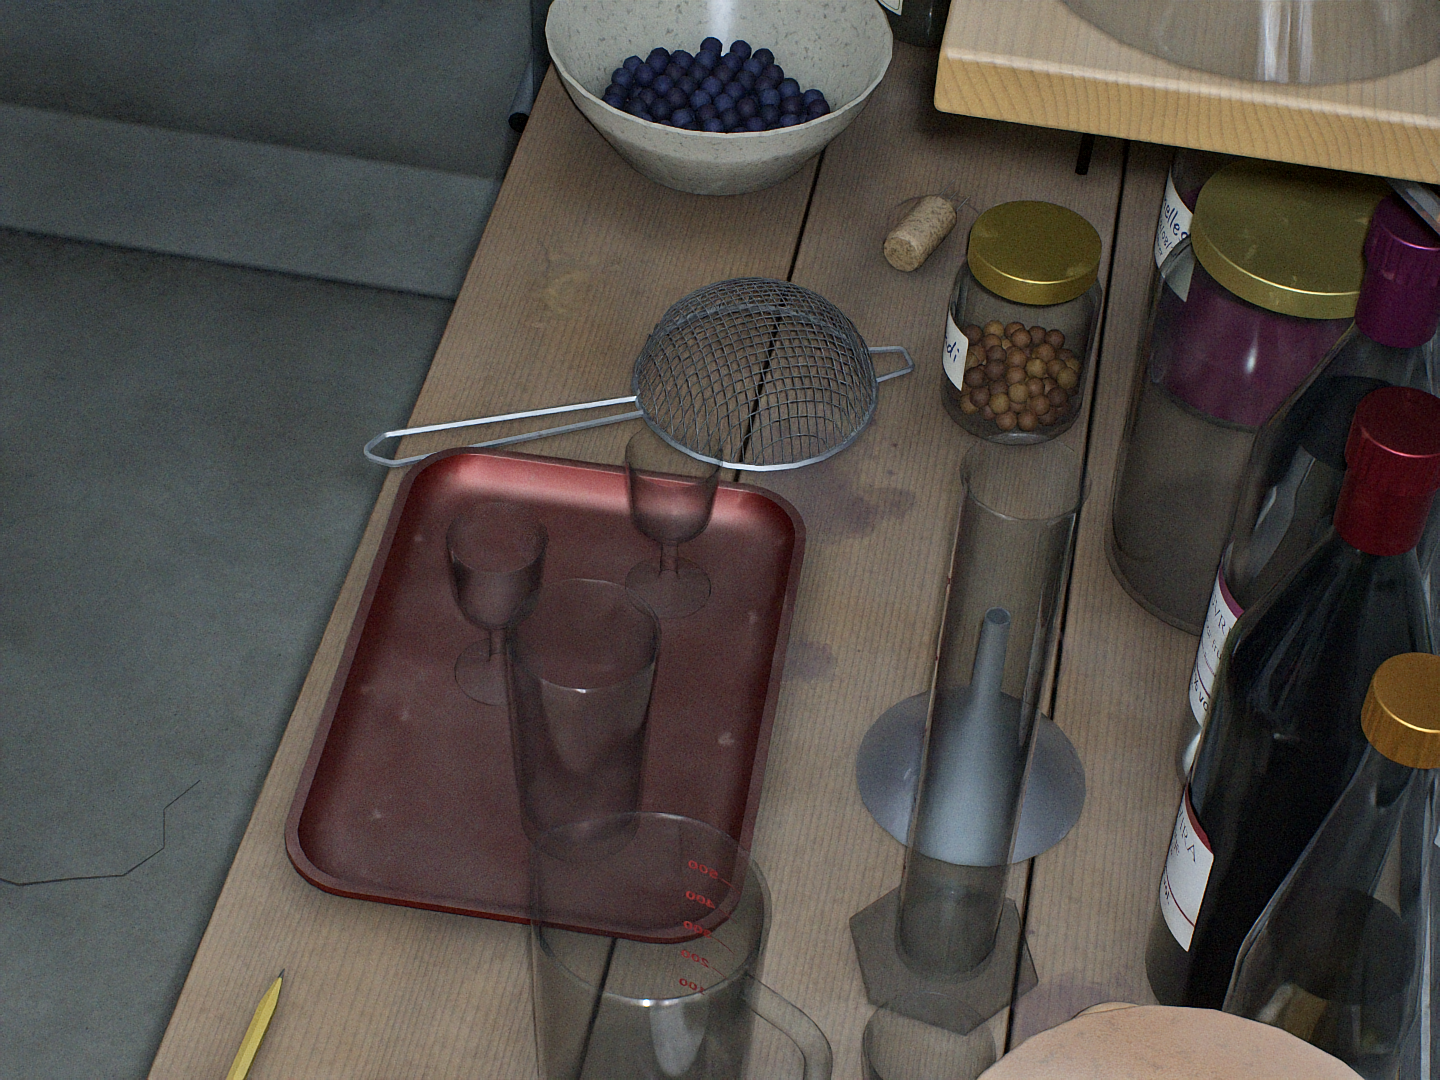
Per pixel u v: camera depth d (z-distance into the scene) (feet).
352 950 3.788
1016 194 5.062
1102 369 4.725
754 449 4.543
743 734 4.077
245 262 8.905
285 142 9.364
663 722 4.100
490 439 4.529
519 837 3.933
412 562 4.301
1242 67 2.529
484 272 4.831
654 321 4.759
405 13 9.935
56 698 7.552
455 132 9.449
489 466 4.422
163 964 6.943
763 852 3.945
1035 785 3.955
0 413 8.347
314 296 8.802
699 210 4.983
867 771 4.026
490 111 9.543
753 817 3.912
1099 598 4.335
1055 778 3.985
